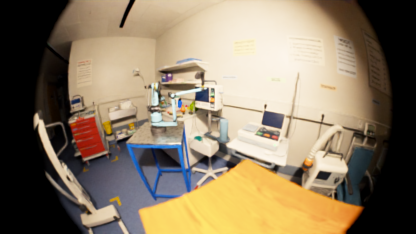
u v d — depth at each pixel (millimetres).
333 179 305
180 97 1968
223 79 1417
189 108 1641
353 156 354
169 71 2158
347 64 440
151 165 1535
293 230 109
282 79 973
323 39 561
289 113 946
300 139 947
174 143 765
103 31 1039
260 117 1215
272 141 689
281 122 817
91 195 489
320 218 92
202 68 1594
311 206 158
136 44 1996
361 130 360
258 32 989
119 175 1118
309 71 773
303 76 827
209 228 175
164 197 998
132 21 1210
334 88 619
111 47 1501
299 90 885
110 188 813
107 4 470
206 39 1433
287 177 1076
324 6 350
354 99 451
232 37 1195
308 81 804
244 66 1204
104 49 1371
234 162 1584
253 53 1095
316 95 774
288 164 1061
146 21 1380
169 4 1056
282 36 845
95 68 1322
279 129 819
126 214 570
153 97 903
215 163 1727
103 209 366
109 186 835
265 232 139
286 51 871
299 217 143
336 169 305
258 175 369
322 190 350
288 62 891
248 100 1205
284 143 779
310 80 787
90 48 1054
